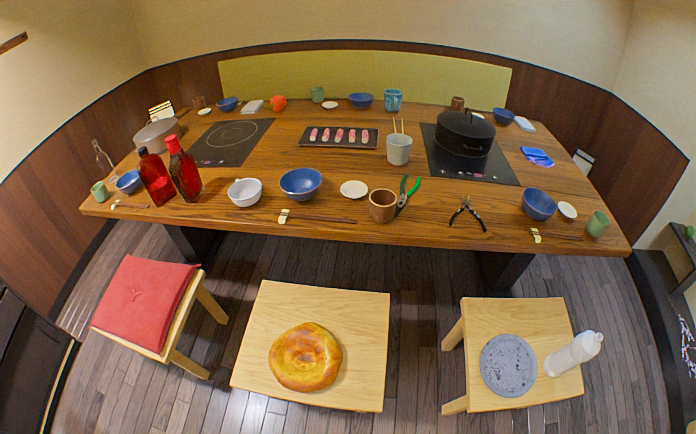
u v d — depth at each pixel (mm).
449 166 902
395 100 1131
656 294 976
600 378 853
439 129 974
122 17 1316
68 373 907
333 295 921
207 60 1781
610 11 909
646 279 1071
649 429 518
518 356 702
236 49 1714
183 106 2101
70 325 1127
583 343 509
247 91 1918
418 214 741
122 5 1256
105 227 1660
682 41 455
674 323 794
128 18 1381
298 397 681
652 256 1185
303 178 824
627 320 1028
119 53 1443
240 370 734
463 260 1466
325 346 749
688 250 806
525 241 656
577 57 1292
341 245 1577
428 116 1195
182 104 2086
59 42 863
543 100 1631
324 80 1810
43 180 1044
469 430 848
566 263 1387
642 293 1089
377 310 875
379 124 1129
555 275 1337
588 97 1476
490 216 727
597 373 878
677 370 587
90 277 1401
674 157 815
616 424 645
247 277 1436
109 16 1187
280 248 1574
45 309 1046
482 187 820
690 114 600
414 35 1526
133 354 1076
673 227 962
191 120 1313
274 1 1438
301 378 685
